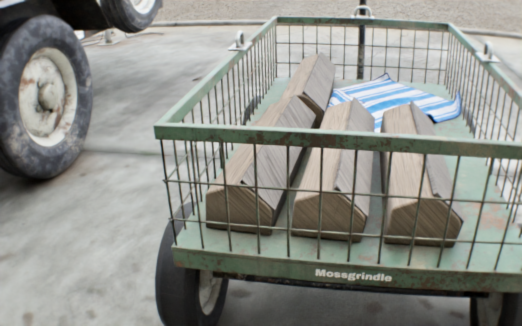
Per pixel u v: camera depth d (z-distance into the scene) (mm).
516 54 2892
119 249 1095
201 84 709
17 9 1331
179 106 621
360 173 697
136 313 899
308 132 529
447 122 1037
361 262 603
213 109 1961
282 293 949
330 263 606
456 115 1068
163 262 717
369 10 1245
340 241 647
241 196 644
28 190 1367
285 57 2748
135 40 3448
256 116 1094
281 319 882
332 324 864
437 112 1091
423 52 2854
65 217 1226
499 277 568
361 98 1189
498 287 576
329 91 1105
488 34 3440
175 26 3919
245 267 637
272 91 1263
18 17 1343
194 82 2334
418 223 612
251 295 947
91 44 3420
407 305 898
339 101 1151
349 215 624
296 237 659
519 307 613
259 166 686
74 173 1464
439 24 1221
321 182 560
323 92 1066
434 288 595
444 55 2789
